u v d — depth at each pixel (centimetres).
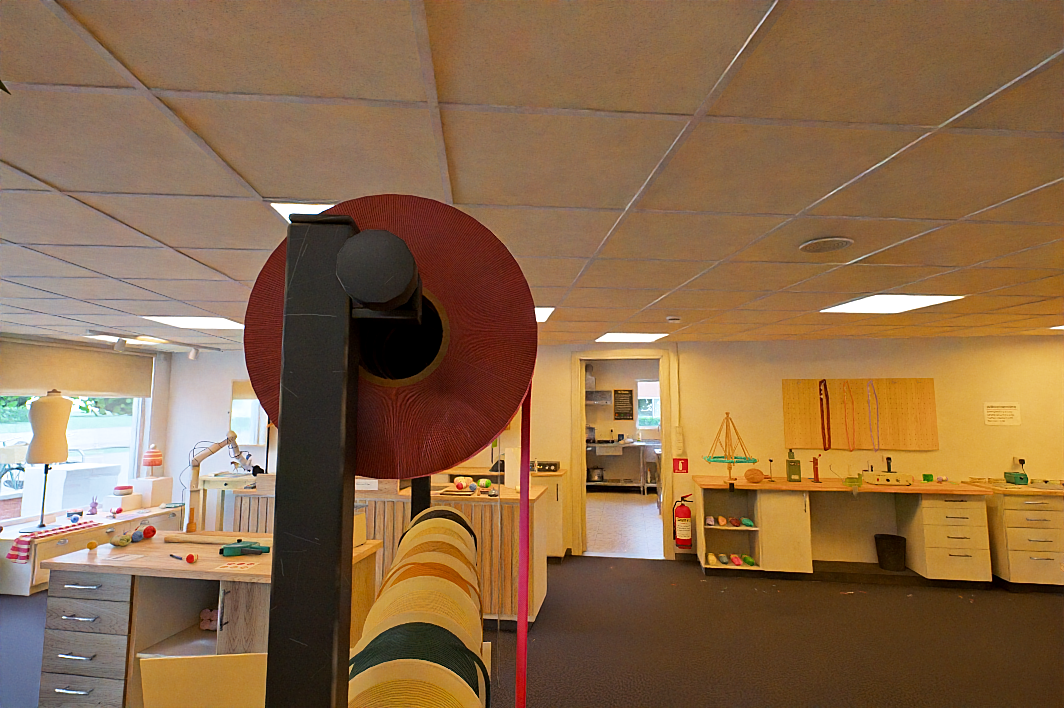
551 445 598.0
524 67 112.2
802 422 553.6
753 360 570.8
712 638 371.9
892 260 259.8
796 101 124.7
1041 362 525.1
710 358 578.5
